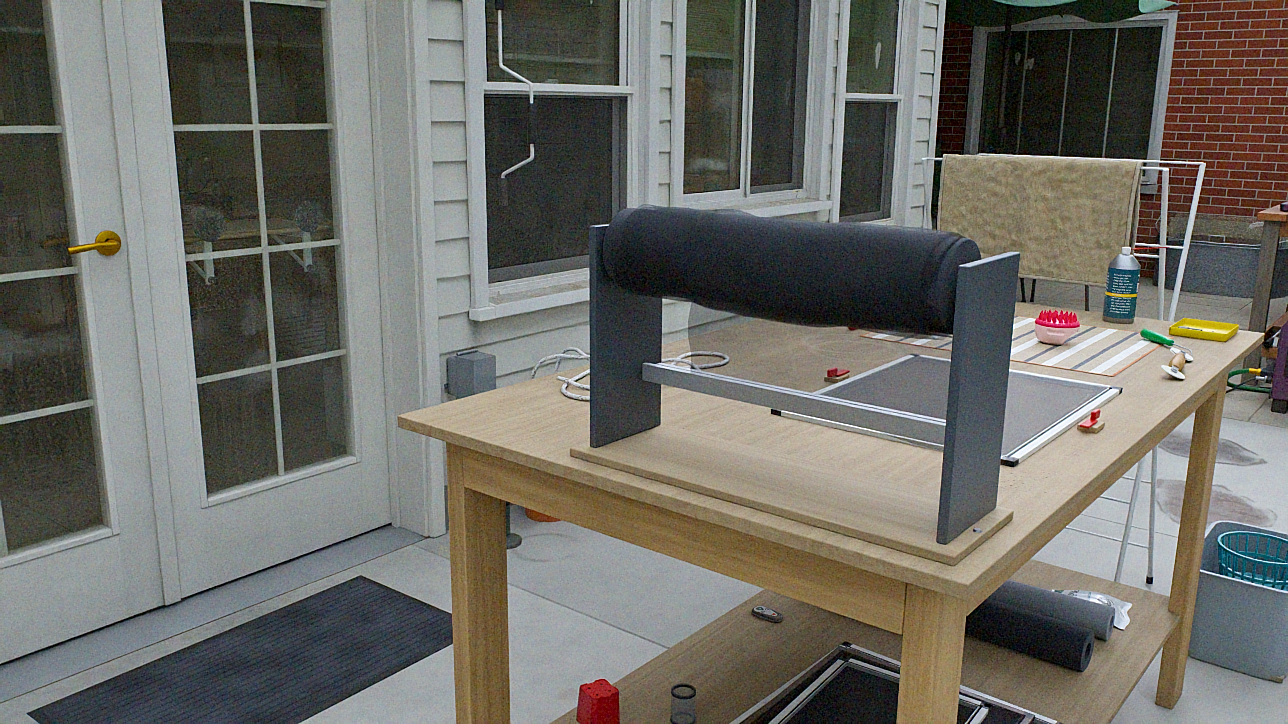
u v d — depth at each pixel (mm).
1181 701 2442
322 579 3007
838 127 4851
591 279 1374
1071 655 2089
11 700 2387
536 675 2518
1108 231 2566
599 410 1417
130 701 2380
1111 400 1736
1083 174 2574
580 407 1658
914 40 5342
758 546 1280
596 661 2585
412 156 3030
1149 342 2167
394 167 3075
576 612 2831
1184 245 2747
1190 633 2431
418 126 3000
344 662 2558
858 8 5352
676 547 1364
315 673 2505
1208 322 2310
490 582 1695
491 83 3253
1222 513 3580
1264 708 2418
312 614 2794
